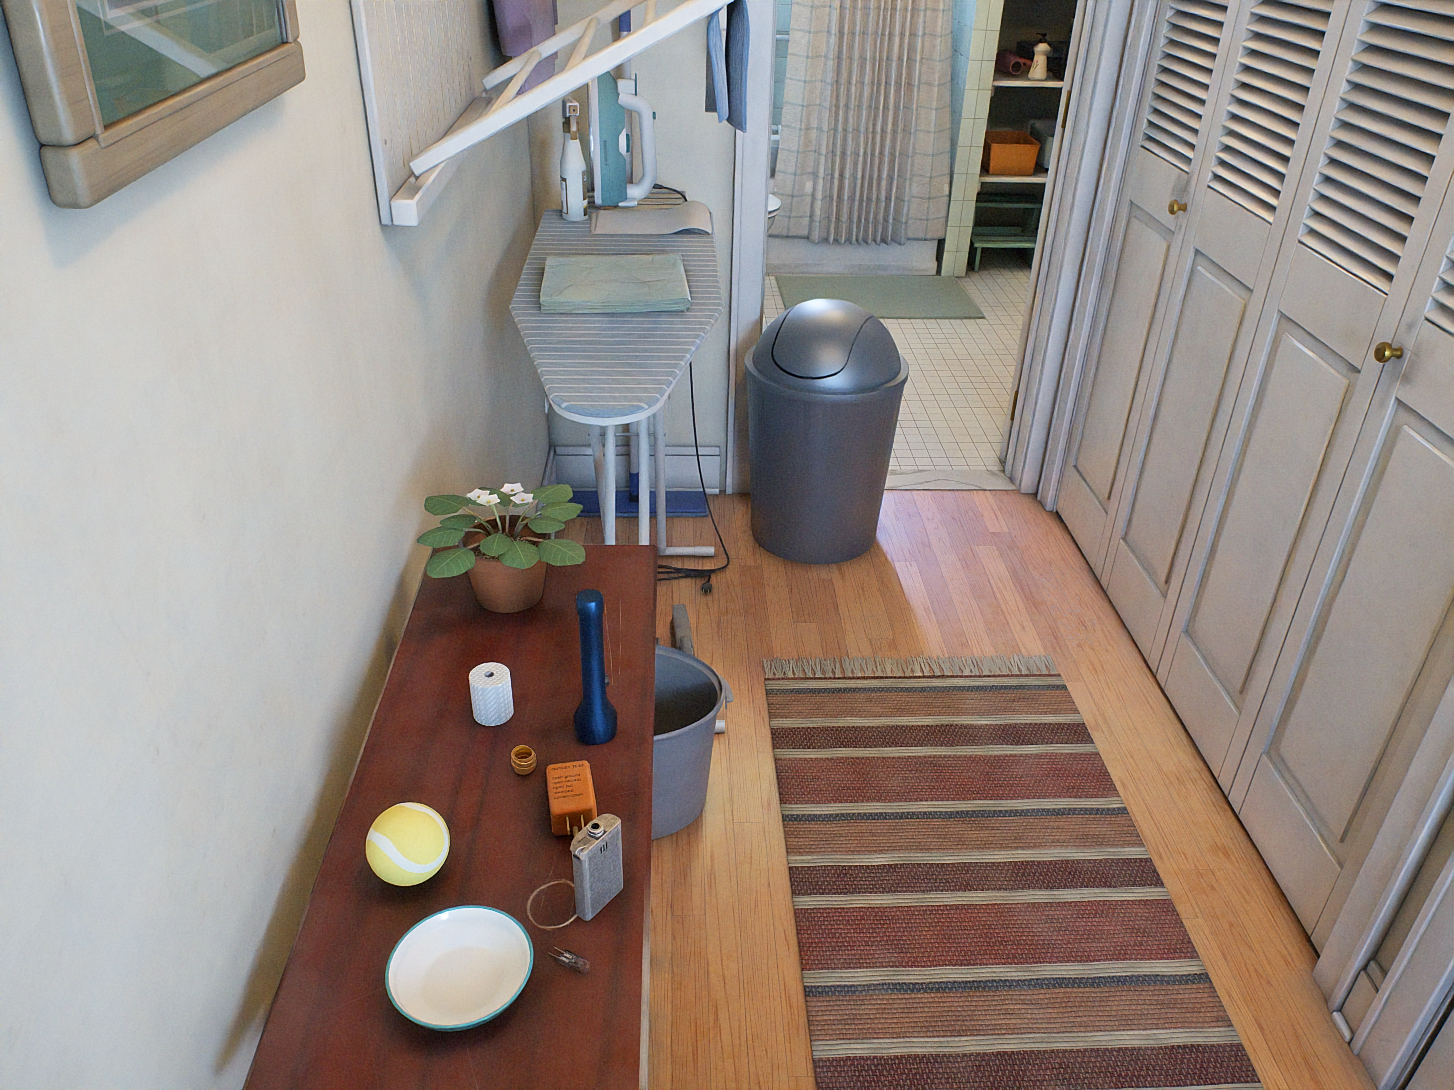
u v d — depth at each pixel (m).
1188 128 2.303
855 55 4.302
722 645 2.514
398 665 1.177
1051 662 2.484
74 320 0.624
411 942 0.857
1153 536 2.450
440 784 1.028
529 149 2.612
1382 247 1.678
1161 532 2.410
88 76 0.587
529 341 1.707
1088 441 2.834
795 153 4.508
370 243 1.238
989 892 1.919
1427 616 1.557
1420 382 1.565
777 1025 1.694
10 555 0.564
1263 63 1.993
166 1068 0.736
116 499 0.672
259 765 0.904
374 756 1.058
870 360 2.557
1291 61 1.892
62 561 0.612
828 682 2.401
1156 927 1.863
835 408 2.552
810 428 2.589
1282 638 1.921
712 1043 1.665
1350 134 1.739
